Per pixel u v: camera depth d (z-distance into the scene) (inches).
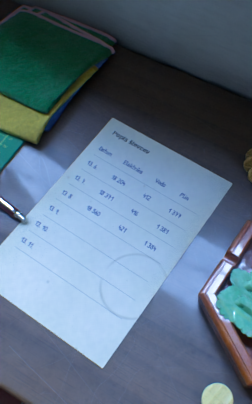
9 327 16.05
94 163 18.67
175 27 18.70
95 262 16.93
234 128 19.23
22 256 17.10
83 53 20.05
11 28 20.70
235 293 15.26
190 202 17.84
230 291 15.23
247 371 14.17
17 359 15.60
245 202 17.81
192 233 17.31
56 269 16.86
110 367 15.42
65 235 17.40
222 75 19.66
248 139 18.99
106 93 20.14
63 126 19.47
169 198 17.93
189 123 19.38
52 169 18.62
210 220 17.53
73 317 16.11
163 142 19.03
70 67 19.64
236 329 15.60
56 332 15.91
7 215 17.82
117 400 14.99
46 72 19.57
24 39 20.37
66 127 19.45
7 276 16.79
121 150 18.90
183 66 20.50
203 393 14.52
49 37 20.50
